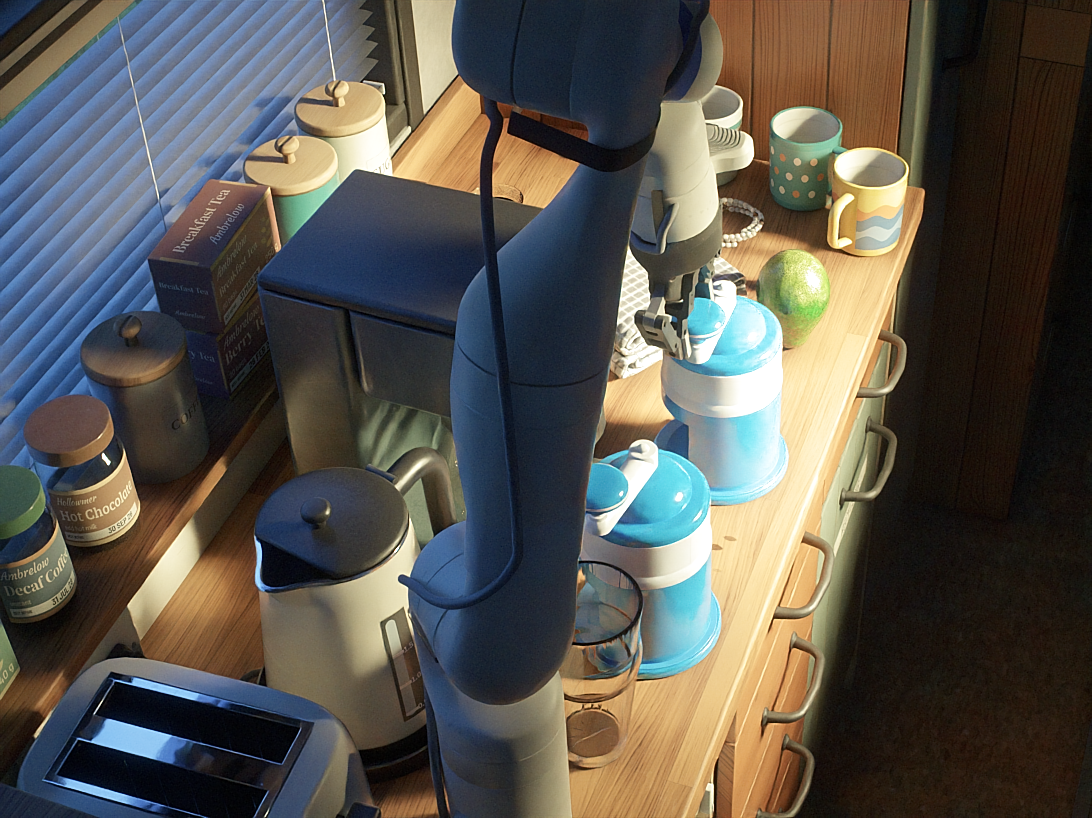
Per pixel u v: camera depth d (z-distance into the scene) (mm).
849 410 1739
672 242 1304
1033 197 2396
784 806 2109
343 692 1331
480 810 1225
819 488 1653
